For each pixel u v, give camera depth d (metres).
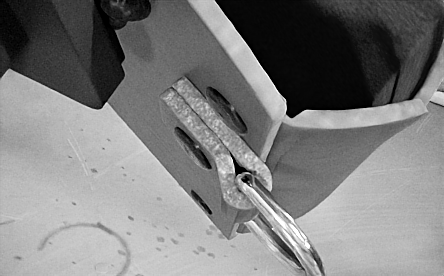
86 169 0.517
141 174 0.522
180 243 0.479
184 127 0.119
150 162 0.532
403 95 0.162
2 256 0.451
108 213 0.490
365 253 0.496
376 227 0.516
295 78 0.239
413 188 0.552
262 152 0.115
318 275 0.117
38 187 0.498
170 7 0.099
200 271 0.465
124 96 0.193
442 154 0.587
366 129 0.108
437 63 0.144
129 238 0.476
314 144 0.114
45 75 0.109
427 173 0.567
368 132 0.110
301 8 0.206
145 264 0.462
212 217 0.219
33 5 0.092
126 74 0.166
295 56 0.233
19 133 0.535
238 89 0.100
